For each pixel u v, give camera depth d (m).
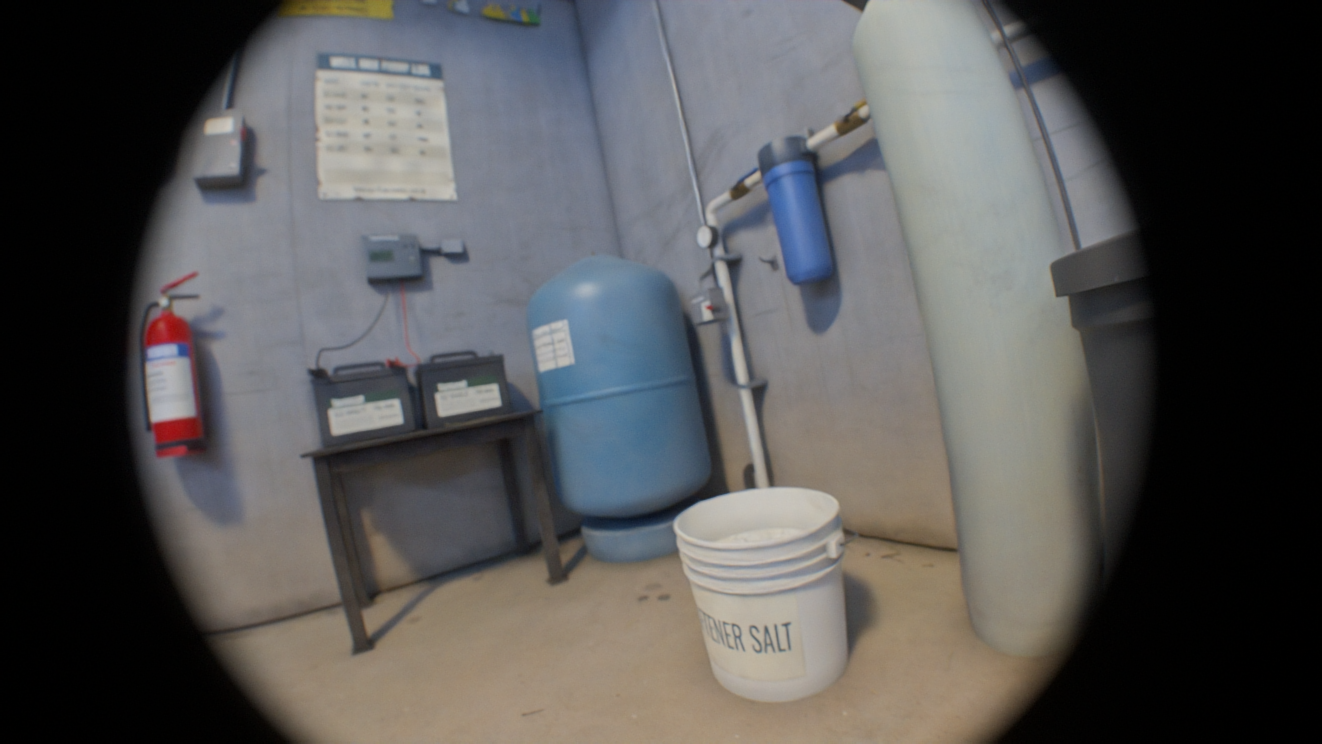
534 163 1.806
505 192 1.725
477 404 1.383
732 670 0.666
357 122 1.453
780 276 1.274
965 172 0.571
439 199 1.582
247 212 1.253
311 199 1.361
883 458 1.083
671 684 0.725
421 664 0.894
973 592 0.640
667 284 1.398
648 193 1.743
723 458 1.589
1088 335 0.351
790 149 1.042
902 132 0.633
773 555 0.622
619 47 1.762
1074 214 0.684
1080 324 0.354
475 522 1.518
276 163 1.309
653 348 1.302
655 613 0.985
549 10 1.937
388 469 1.398
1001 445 0.577
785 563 0.622
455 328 1.566
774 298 1.303
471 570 1.458
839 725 0.554
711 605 0.677
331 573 1.267
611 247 1.950
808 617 0.628
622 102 1.802
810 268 1.044
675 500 1.309
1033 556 0.552
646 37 1.608
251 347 1.231
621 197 1.908
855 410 1.133
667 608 0.999
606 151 1.958
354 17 1.472
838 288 1.126
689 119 1.489
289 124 1.337
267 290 1.269
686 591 1.066
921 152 0.612
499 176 1.720
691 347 1.653
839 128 0.962
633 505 1.259
